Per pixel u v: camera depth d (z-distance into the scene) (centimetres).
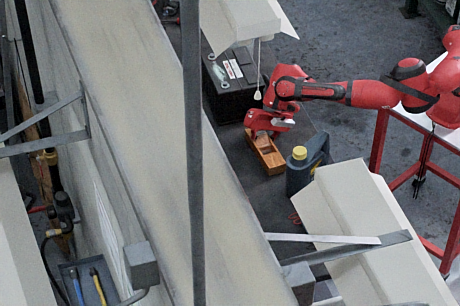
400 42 597.2
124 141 242.5
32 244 267.2
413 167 516.4
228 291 218.2
